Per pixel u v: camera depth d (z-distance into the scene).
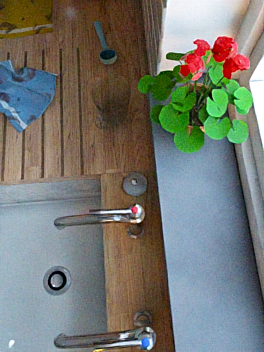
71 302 1.024
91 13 1.057
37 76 0.962
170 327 0.774
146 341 0.523
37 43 1.023
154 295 0.795
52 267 1.055
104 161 0.902
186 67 0.489
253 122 0.649
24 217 1.107
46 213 1.111
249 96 0.575
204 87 0.653
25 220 1.104
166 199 0.675
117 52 1.010
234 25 0.631
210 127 0.572
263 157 0.614
